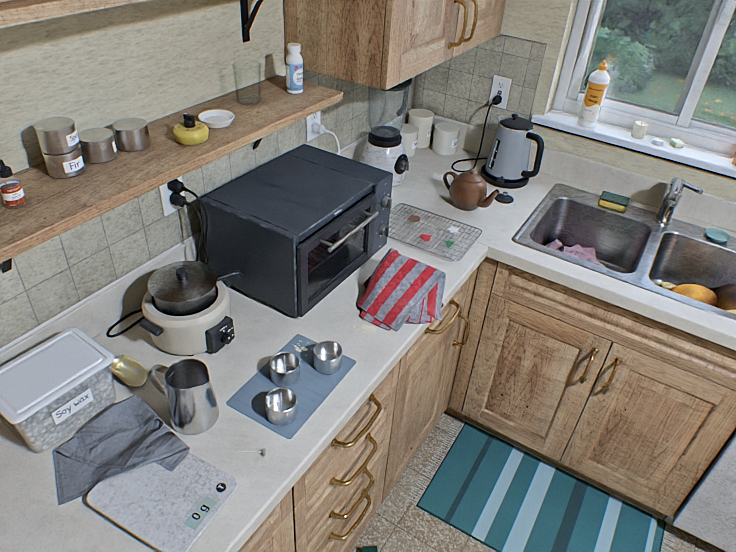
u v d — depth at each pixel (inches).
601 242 78.68
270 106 53.16
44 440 40.90
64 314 47.86
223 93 55.24
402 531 75.26
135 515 37.19
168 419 44.52
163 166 42.09
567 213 79.50
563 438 77.60
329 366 48.69
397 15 52.78
